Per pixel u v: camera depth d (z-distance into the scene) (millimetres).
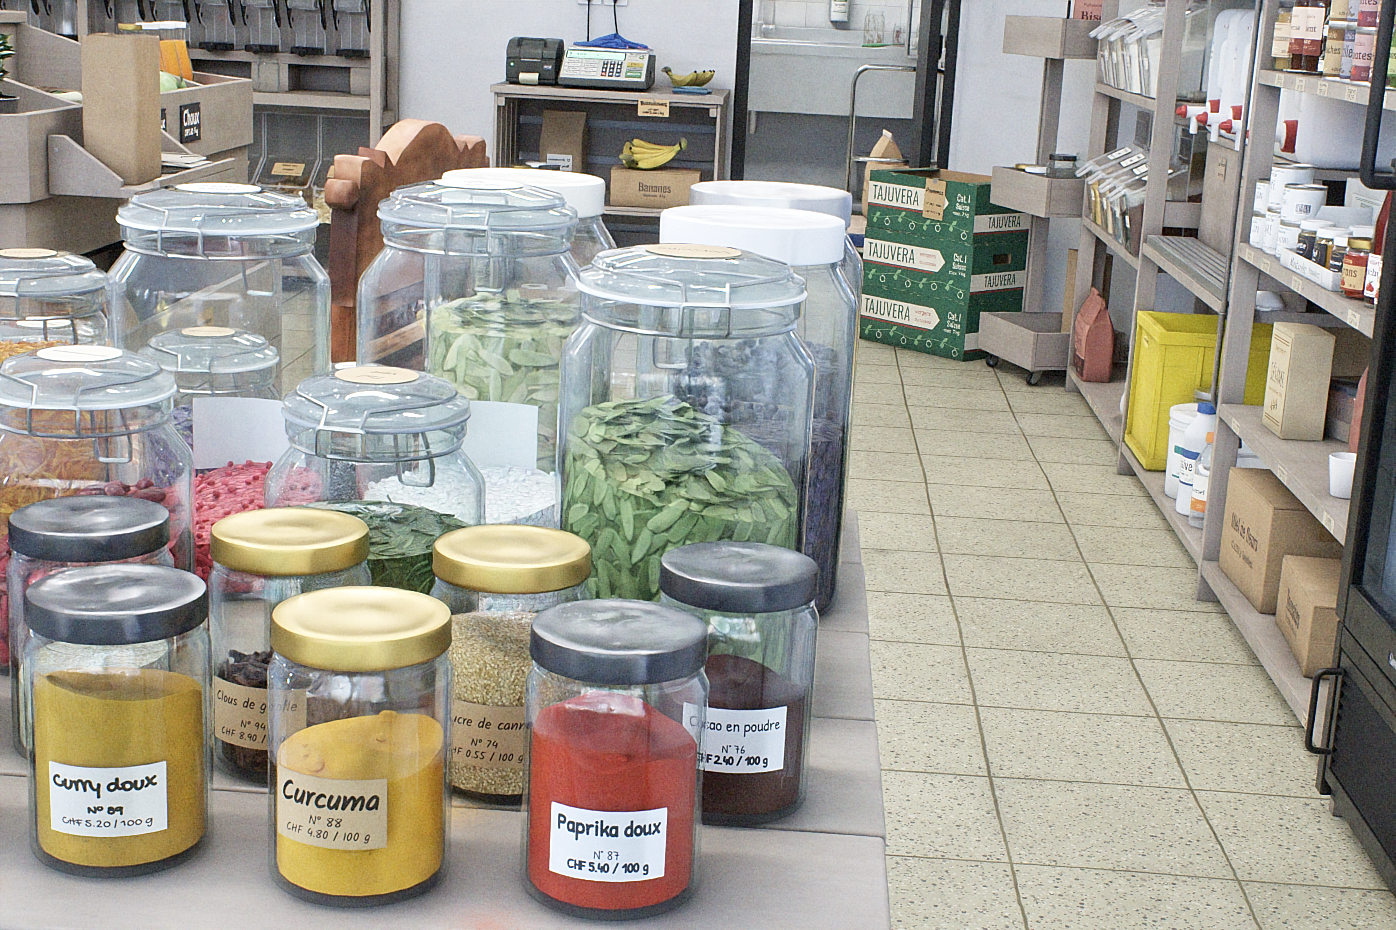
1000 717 3161
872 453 4936
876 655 3428
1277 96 3600
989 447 5068
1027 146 6591
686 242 1118
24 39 4325
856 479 4663
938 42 6983
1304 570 3329
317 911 782
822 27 9254
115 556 884
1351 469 3024
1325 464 3271
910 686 3282
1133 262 4817
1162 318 4731
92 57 3411
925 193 6271
